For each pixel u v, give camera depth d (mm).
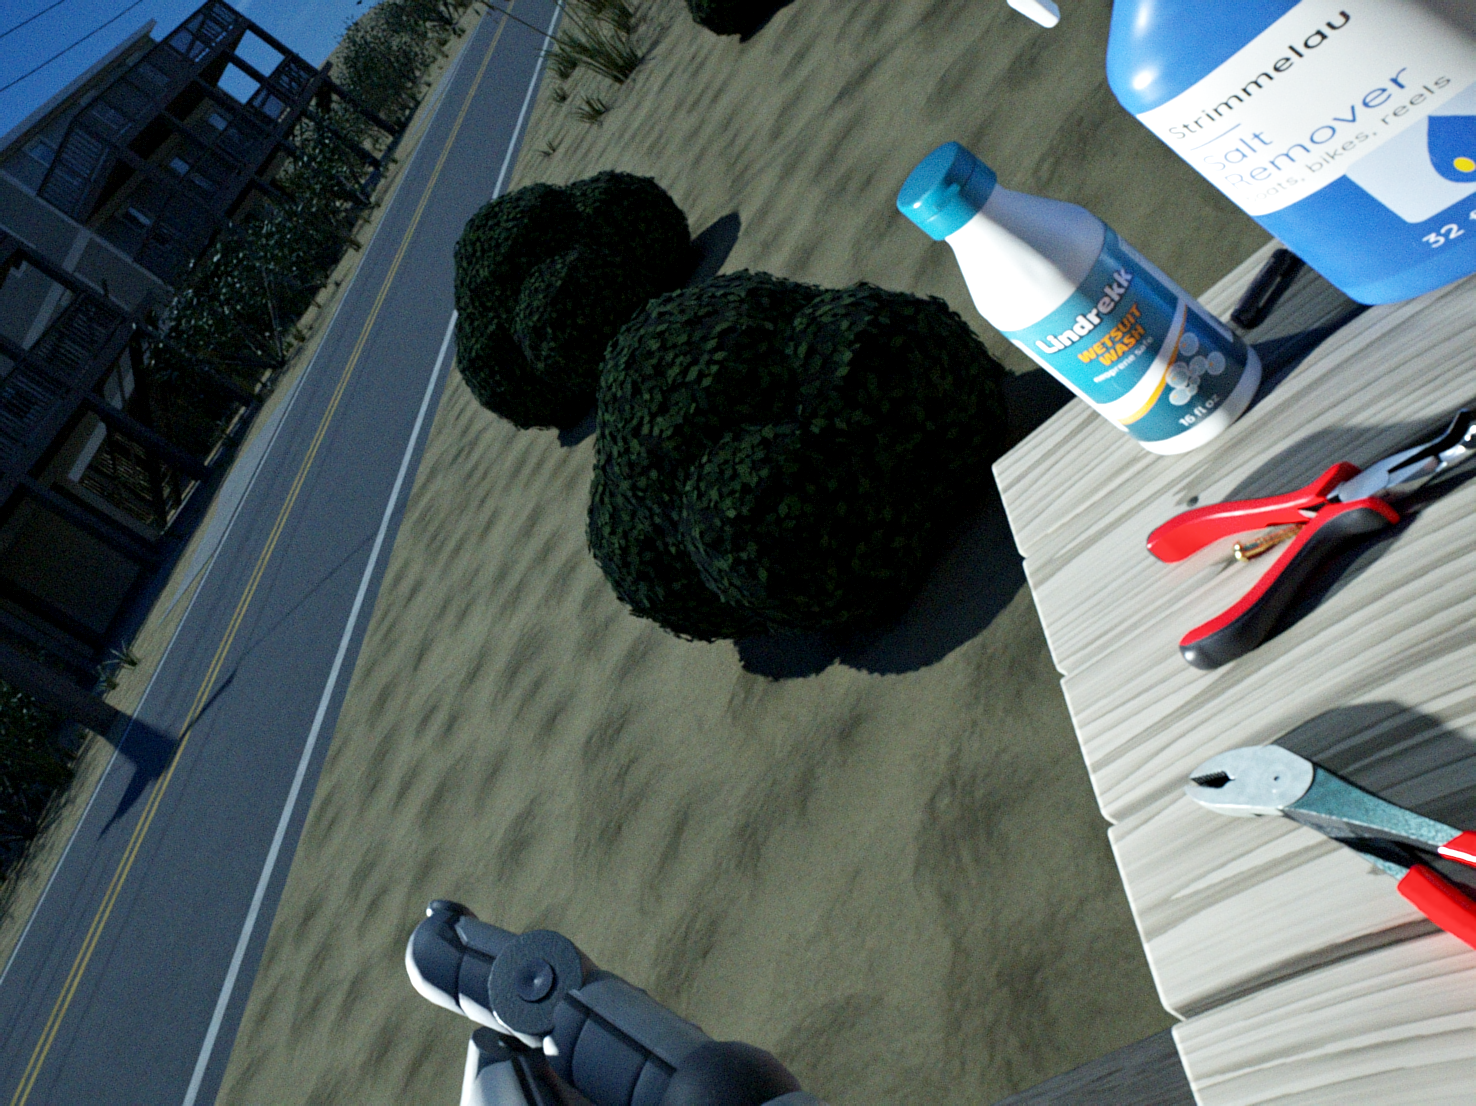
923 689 2020
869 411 2042
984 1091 1502
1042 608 649
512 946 206
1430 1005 404
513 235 4250
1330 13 487
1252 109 513
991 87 3051
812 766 2165
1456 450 486
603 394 2325
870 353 2049
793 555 2067
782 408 2118
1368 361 556
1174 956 477
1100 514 649
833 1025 1783
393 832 3836
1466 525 478
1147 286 580
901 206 593
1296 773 463
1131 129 2396
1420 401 524
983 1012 1568
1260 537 542
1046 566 664
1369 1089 404
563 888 2698
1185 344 585
